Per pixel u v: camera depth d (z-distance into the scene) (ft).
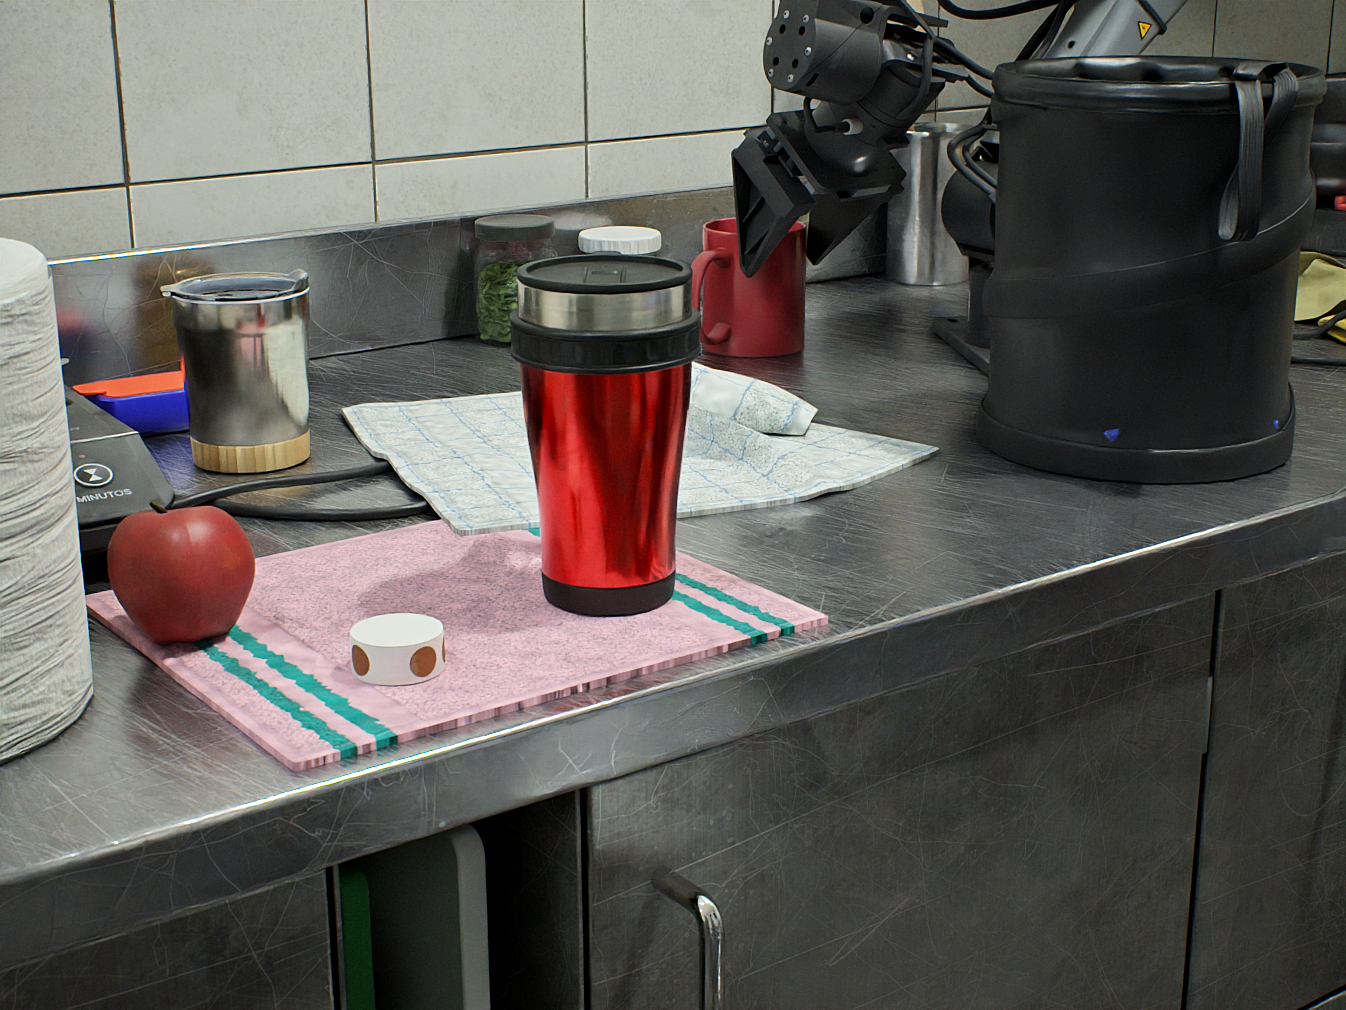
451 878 3.040
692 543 3.550
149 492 3.401
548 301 2.989
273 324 3.907
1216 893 3.965
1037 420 3.985
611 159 5.446
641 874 3.027
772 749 3.129
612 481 3.059
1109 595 3.475
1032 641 3.381
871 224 5.981
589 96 5.353
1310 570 3.890
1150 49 6.624
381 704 2.817
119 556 2.976
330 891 2.717
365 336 5.048
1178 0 4.874
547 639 3.059
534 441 3.100
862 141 4.615
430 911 3.123
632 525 3.098
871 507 3.752
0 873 2.369
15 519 2.617
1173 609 3.658
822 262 5.901
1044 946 3.671
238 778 2.615
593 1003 3.035
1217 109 3.671
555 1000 3.086
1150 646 3.644
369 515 3.685
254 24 4.743
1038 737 3.514
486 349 5.080
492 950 3.255
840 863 3.286
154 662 3.014
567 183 5.380
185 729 2.770
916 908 3.429
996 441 4.077
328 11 4.847
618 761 2.892
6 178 4.482
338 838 2.633
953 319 5.235
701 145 5.616
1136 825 3.751
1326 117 7.163
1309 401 4.509
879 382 4.710
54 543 2.707
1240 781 3.921
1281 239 3.801
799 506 3.761
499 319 5.098
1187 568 3.589
